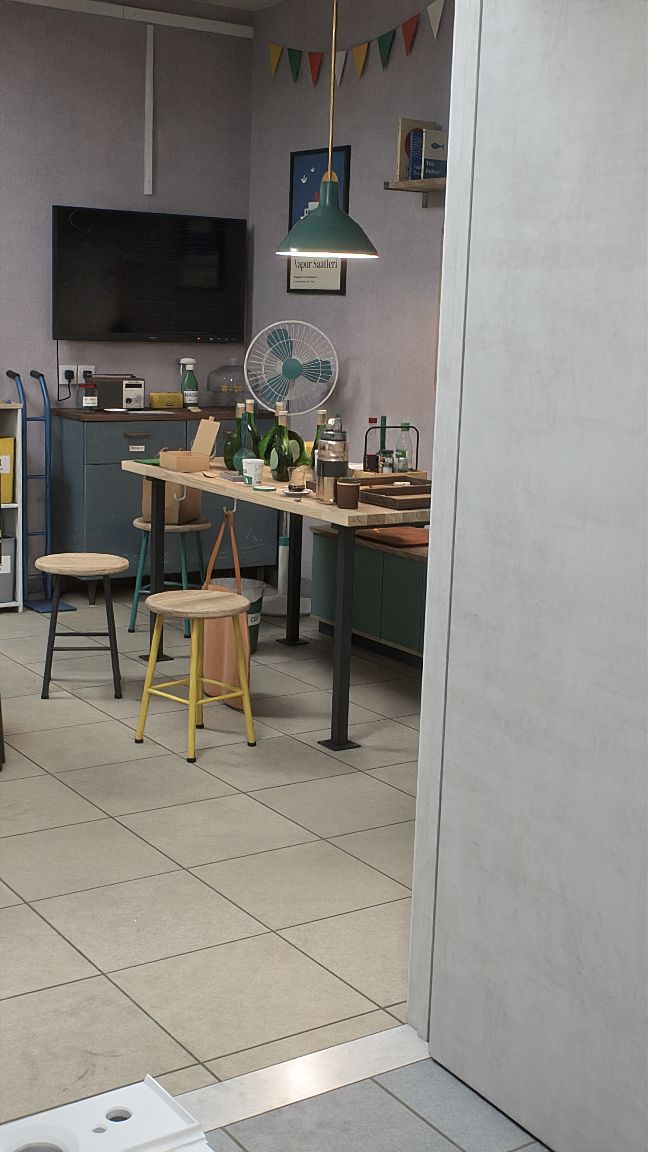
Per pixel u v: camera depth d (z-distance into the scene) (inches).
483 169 91.42
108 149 255.55
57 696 194.11
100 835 144.47
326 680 207.31
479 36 92.93
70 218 250.55
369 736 180.97
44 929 122.65
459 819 98.47
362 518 166.60
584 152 83.52
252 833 146.47
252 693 199.02
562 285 85.90
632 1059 85.46
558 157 85.43
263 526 268.04
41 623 236.97
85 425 244.37
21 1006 109.28
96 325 256.73
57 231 249.64
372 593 222.24
